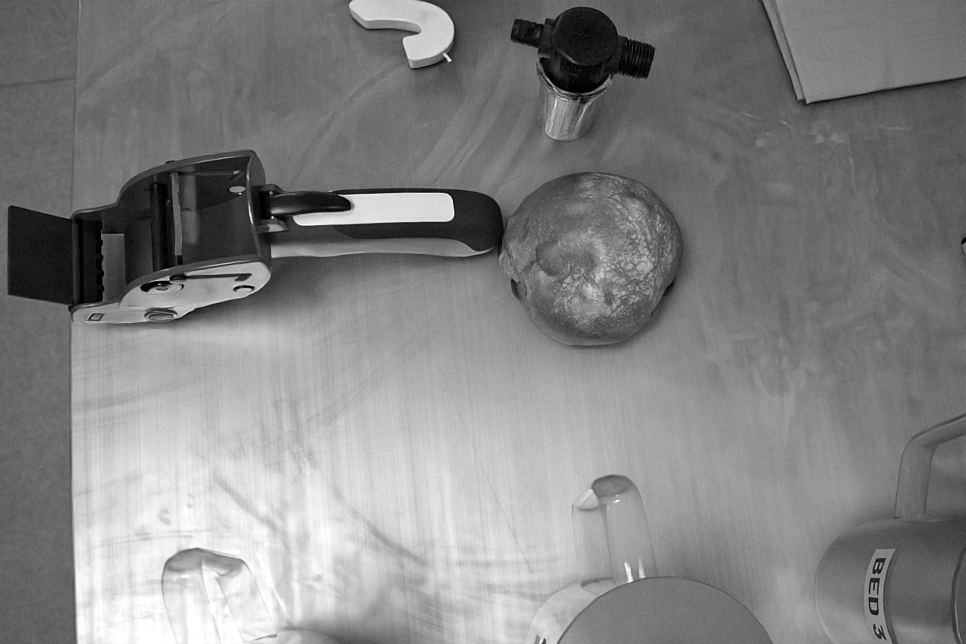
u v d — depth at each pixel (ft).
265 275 1.540
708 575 1.651
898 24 1.912
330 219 1.553
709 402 1.728
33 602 4.283
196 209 1.697
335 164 1.841
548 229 1.622
